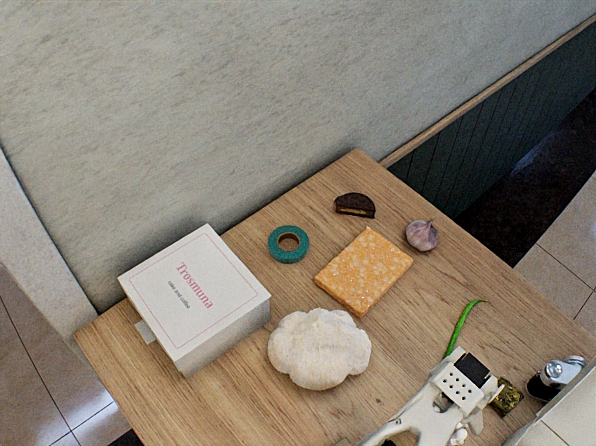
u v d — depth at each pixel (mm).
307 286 813
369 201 894
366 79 911
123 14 497
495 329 765
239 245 861
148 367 718
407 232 855
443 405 465
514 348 744
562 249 1986
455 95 1245
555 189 2203
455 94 1241
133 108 590
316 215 905
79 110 535
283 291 806
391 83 983
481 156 1704
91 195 627
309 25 712
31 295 633
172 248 755
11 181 507
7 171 496
